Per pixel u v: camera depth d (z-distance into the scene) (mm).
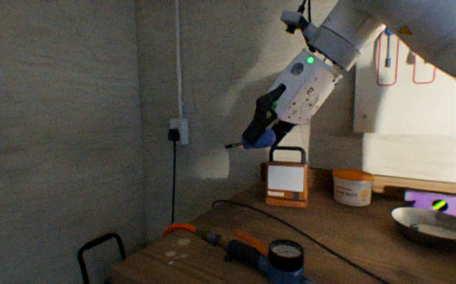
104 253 1189
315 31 355
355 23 322
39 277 961
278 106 369
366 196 685
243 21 952
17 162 883
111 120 1182
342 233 538
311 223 588
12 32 852
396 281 385
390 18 269
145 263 438
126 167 1267
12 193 876
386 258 446
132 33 1254
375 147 765
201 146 1127
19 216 896
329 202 722
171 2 1128
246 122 992
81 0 1037
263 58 925
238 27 965
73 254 1066
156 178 1310
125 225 1281
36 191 937
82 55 1053
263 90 939
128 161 1275
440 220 558
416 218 579
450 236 513
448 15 249
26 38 886
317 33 355
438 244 462
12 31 851
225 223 592
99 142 1137
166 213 1298
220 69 1029
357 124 754
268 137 435
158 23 1184
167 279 395
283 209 674
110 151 1187
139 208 1351
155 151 1292
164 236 533
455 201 611
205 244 499
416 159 714
